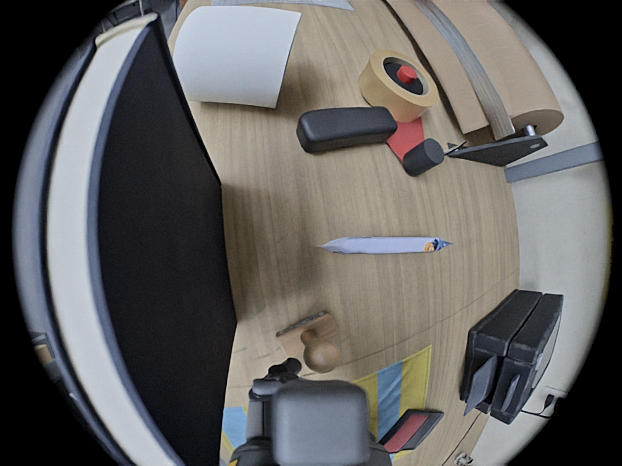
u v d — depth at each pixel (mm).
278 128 228
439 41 237
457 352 290
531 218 346
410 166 244
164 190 59
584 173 167
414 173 251
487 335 251
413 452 264
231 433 184
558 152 206
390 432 238
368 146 258
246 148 217
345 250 185
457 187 303
